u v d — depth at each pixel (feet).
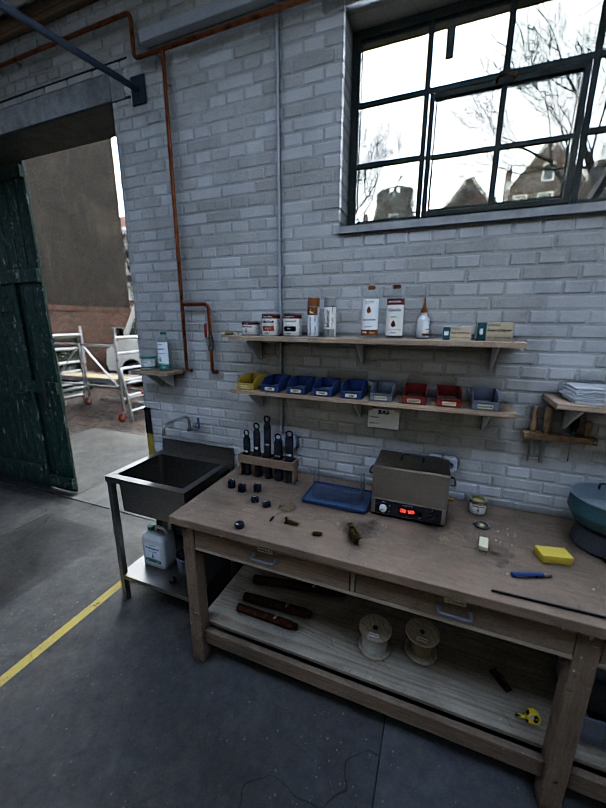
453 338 5.058
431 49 5.206
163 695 5.604
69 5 6.533
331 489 6.244
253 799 4.391
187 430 7.599
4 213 10.293
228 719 5.271
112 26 6.443
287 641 5.767
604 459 5.108
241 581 7.089
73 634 6.683
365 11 5.135
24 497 11.827
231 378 7.183
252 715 5.326
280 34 5.443
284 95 5.618
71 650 6.359
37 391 11.410
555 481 5.416
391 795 4.435
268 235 6.228
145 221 7.123
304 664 5.449
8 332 11.444
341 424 6.512
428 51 5.225
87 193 34.573
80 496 11.917
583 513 4.504
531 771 4.340
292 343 6.522
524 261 4.937
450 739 4.676
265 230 6.238
